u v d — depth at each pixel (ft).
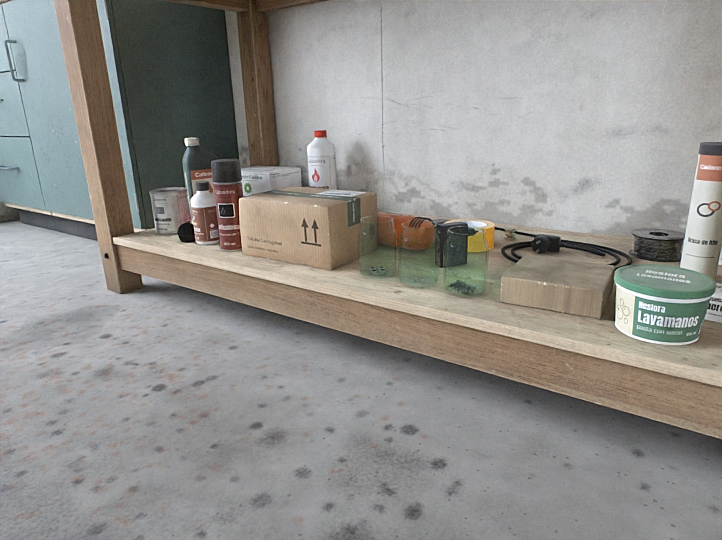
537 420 2.578
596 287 2.462
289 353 3.370
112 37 4.890
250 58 5.429
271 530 1.954
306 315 3.269
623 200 3.939
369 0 4.764
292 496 2.122
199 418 2.684
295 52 5.426
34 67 5.897
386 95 4.917
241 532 1.949
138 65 5.128
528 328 2.388
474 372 3.059
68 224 6.916
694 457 2.278
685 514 1.968
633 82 3.701
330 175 5.152
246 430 2.571
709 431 2.050
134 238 4.364
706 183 2.718
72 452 2.444
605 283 2.513
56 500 2.141
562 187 4.180
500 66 4.221
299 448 2.422
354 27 4.931
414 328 2.788
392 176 5.113
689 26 3.430
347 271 3.304
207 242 4.047
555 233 4.095
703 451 2.315
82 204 6.068
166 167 5.554
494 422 2.573
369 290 2.949
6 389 3.031
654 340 2.198
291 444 2.452
